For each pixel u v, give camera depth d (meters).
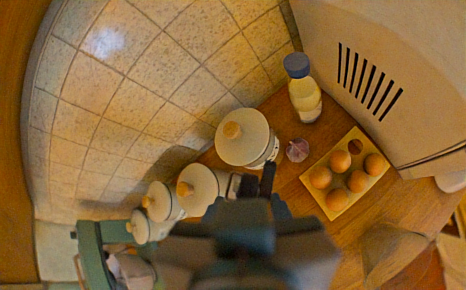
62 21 0.081
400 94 0.124
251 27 0.257
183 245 0.078
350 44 0.156
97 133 0.254
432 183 0.160
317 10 0.156
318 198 0.265
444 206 0.118
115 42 0.163
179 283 0.063
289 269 0.058
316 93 0.268
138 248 0.503
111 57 0.176
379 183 0.244
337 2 0.118
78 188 0.315
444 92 0.054
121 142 0.310
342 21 0.135
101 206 0.444
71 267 0.270
